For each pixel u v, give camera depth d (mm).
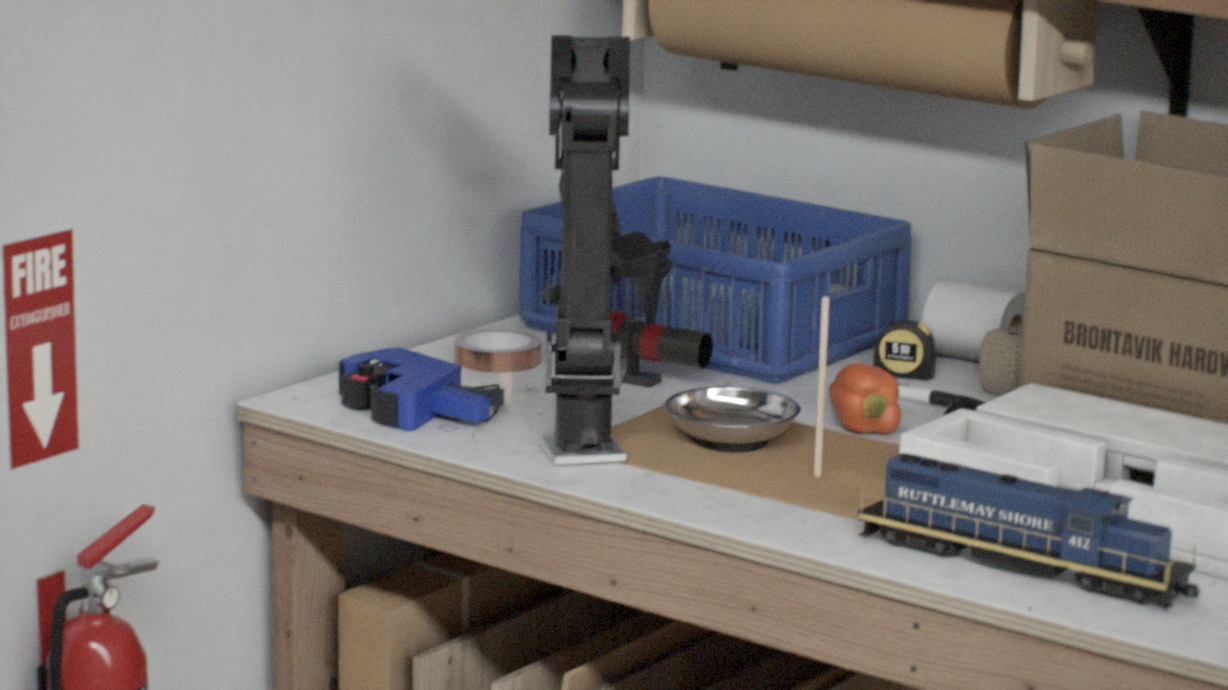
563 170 3352
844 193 3665
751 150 3740
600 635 3432
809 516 2931
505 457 3098
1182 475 2888
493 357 3406
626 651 3305
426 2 3439
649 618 3501
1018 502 2748
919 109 3569
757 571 2865
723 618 2905
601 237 3053
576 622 3589
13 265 2980
